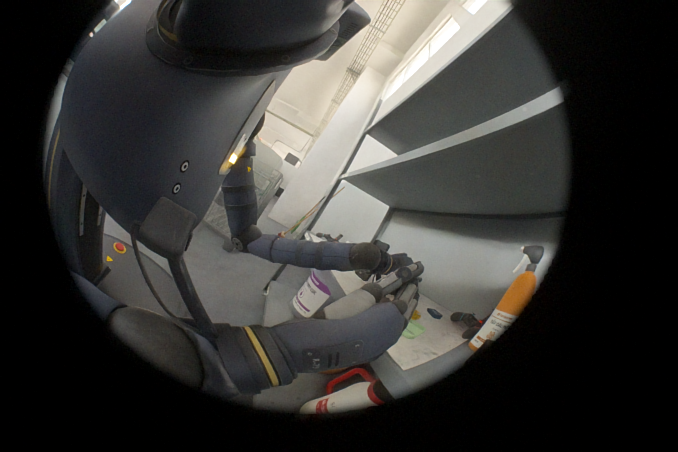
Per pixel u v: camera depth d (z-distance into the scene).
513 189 0.172
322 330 0.060
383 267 0.279
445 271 0.391
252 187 0.390
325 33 0.074
